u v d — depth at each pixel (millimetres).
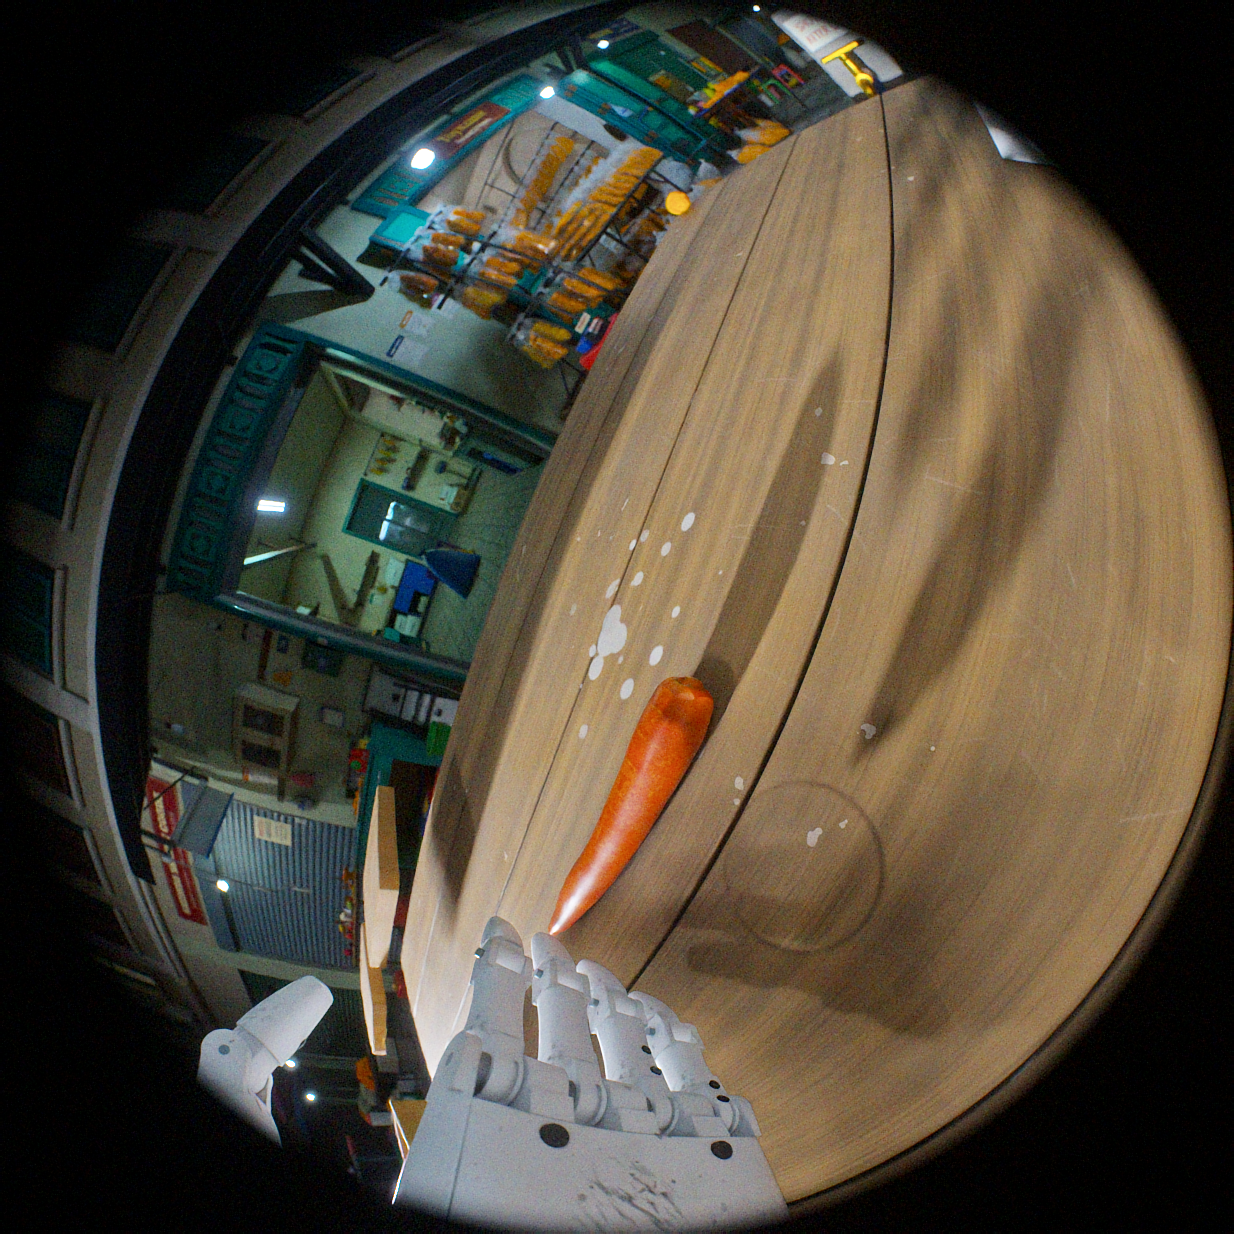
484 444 3382
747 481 183
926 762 88
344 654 2698
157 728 1810
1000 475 84
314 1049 2805
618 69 1742
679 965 126
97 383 880
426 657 3189
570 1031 64
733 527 183
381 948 288
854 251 147
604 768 209
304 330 1919
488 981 71
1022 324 71
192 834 1540
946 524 100
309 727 2626
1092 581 56
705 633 179
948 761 83
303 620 2594
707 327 260
